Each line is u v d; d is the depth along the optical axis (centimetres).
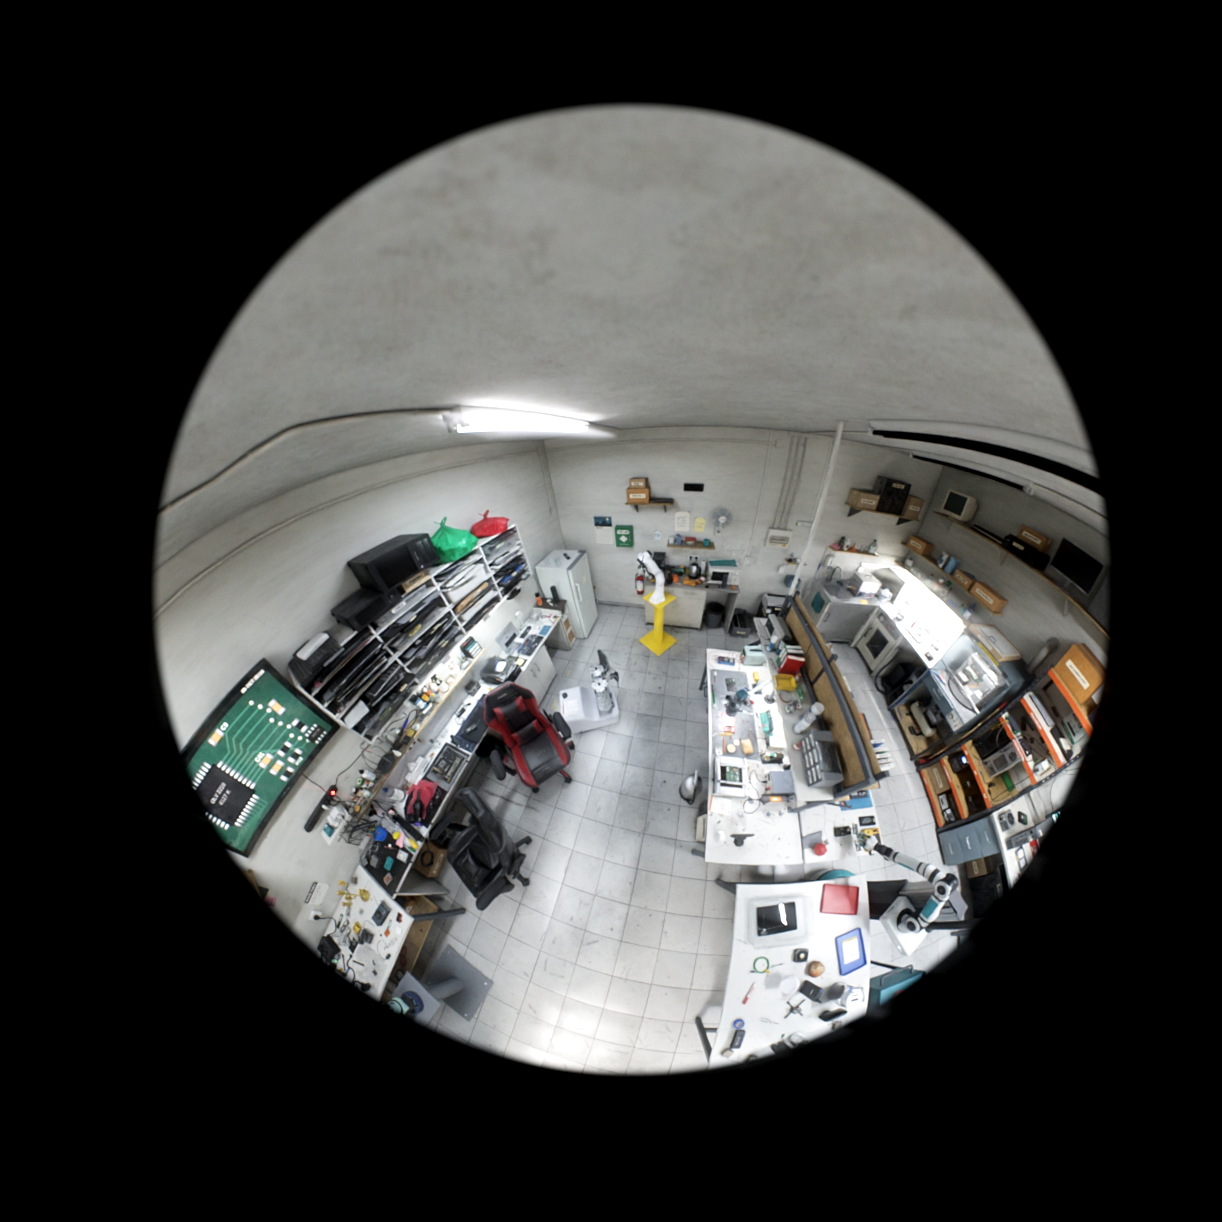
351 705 83.3
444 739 161.7
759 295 19.1
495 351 32.3
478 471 195.0
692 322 29.2
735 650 326.6
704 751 215.2
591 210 7.7
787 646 146.0
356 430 42.8
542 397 75.0
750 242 10.3
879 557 264.7
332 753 76.6
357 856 63.6
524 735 188.2
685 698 269.9
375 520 112.6
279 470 32.4
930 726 148.7
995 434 22.5
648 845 148.4
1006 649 82.3
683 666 310.8
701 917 96.5
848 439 195.7
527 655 244.8
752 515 288.2
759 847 95.9
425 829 100.2
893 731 184.1
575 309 24.1
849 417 87.5
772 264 12.7
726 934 82.1
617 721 248.0
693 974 59.1
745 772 130.6
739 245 11.0
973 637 111.0
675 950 77.0
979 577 131.0
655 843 149.4
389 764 107.2
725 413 138.4
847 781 80.1
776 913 61.0
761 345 34.9
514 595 253.1
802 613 161.3
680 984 53.2
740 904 70.4
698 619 349.8
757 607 369.8
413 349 21.8
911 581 227.6
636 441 266.8
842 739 93.9
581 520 350.7
